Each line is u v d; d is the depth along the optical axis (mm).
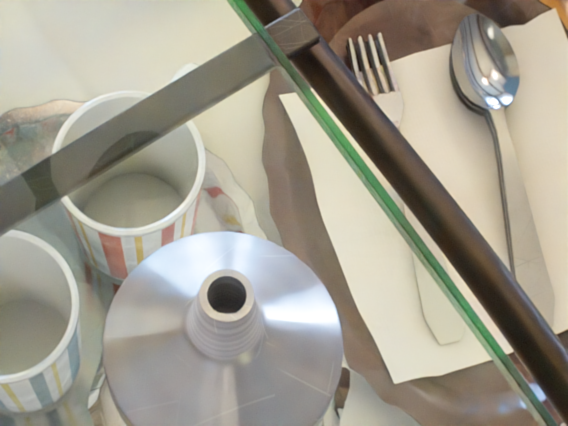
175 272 325
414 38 926
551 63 915
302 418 322
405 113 905
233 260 326
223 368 310
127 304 327
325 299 332
